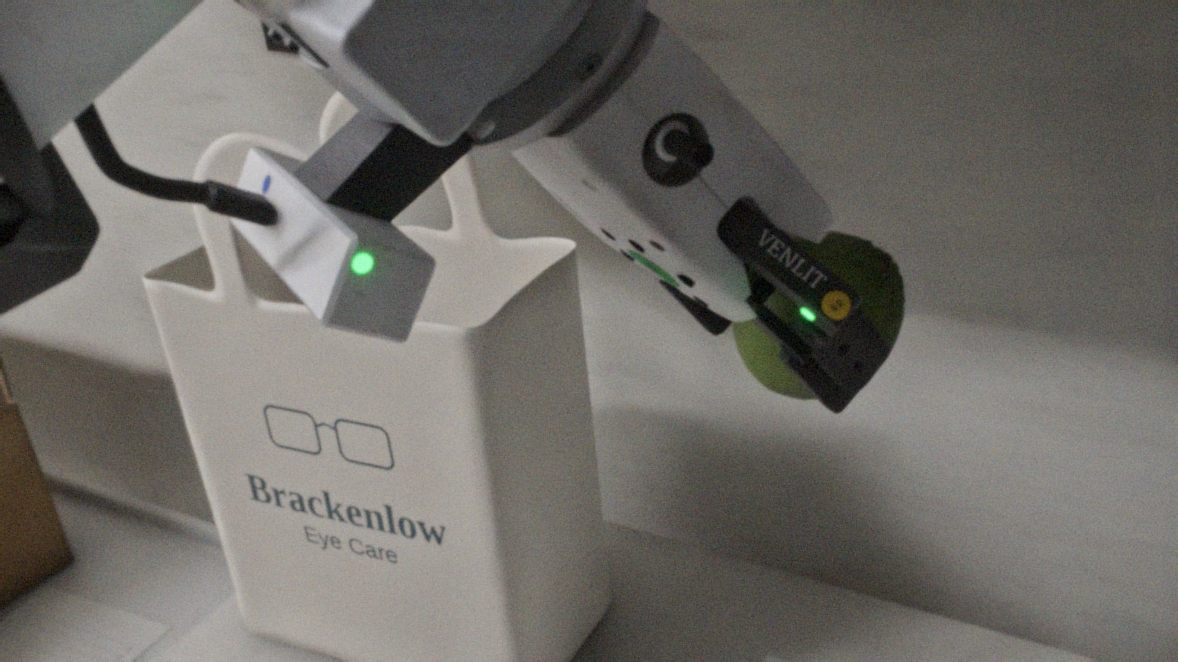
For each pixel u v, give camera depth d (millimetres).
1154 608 638
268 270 686
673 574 724
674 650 664
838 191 620
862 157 605
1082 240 567
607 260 720
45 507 964
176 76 844
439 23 251
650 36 310
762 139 334
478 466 551
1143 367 581
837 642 659
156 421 1068
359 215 311
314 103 787
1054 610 671
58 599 950
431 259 297
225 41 803
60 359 1103
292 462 615
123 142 909
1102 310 578
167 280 617
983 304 608
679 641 670
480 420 538
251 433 619
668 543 752
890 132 591
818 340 358
